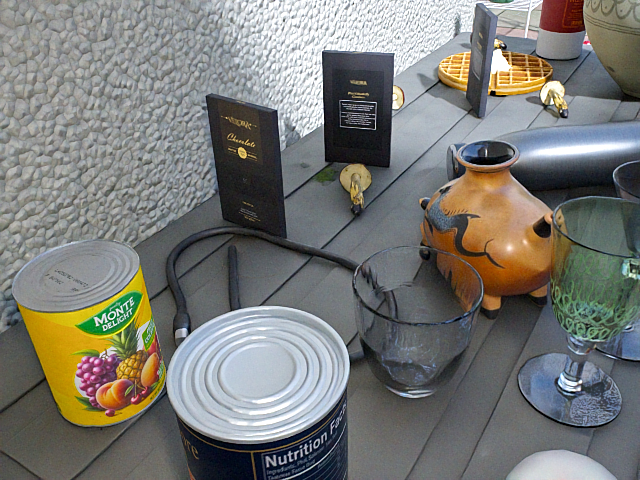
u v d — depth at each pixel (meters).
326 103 0.686
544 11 1.006
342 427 0.282
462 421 0.400
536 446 0.378
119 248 0.400
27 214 0.518
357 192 0.626
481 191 0.468
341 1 0.855
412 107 0.877
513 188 0.471
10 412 0.420
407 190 0.668
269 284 0.527
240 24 0.685
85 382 0.379
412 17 1.071
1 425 0.410
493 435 0.386
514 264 0.440
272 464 0.256
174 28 0.603
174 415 0.412
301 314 0.310
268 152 0.534
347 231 0.601
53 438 0.396
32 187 0.515
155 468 0.374
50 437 0.397
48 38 0.491
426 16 1.121
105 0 0.527
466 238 0.458
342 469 0.298
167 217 0.668
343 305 0.499
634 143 0.605
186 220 0.629
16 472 0.379
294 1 0.760
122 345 0.377
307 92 0.843
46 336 0.360
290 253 0.566
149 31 0.577
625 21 0.763
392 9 0.996
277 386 0.274
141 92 0.588
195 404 0.267
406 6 1.038
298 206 0.646
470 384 0.426
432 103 0.879
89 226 0.579
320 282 0.532
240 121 0.537
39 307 0.351
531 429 0.389
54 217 0.542
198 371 0.283
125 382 0.391
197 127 0.670
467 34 1.182
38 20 0.480
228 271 0.545
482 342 0.458
